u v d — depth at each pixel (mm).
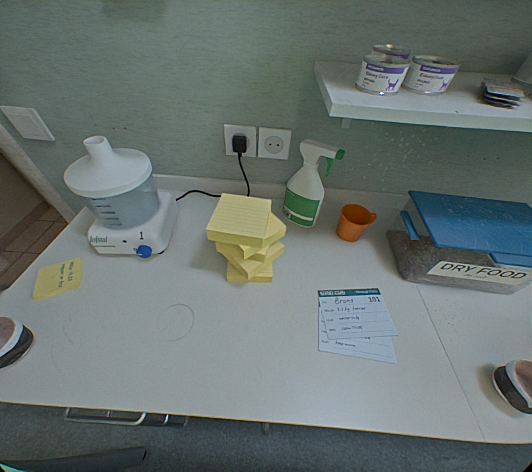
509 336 466
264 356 416
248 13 417
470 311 498
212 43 453
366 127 556
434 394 390
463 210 500
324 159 628
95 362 395
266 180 693
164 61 480
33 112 573
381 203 710
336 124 555
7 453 918
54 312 449
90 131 609
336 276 541
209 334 437
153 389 373
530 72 392
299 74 482
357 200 708
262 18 421
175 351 413
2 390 364
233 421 1023
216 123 572
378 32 425
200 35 445
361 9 404
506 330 474
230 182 689
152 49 466
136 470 911
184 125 581
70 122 594
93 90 532
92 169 421
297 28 428
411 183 666
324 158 626
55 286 473
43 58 492
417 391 392
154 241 504
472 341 454
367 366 413
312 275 539
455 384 402
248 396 374
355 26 421
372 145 589
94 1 420
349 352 426
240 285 511
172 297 483
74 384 373
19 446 937
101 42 464
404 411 372
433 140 568
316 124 559
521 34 416
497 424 368
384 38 431
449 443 1017
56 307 455
